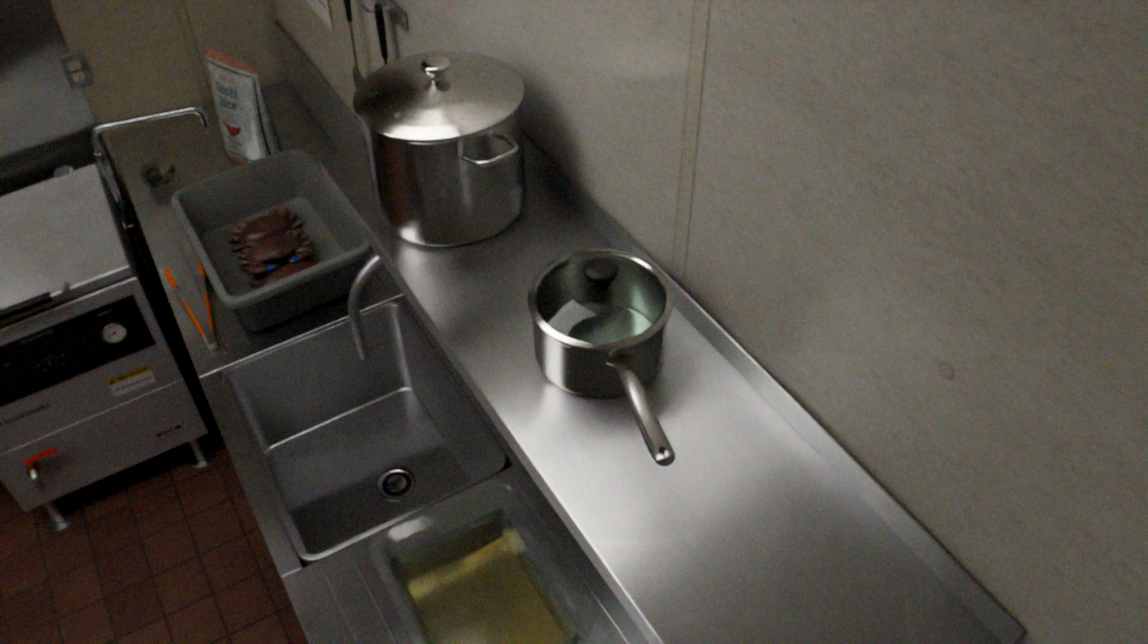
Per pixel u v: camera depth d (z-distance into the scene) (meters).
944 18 0.675
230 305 2.031
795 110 0.874
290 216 2.429
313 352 2.190
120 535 2.783
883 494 0.970
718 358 1.167
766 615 0.911
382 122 1.209
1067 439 0.722
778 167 0.932
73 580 2.664
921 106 0.731
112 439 2.677
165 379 2.654
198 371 2.076
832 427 1.024
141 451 2.768
